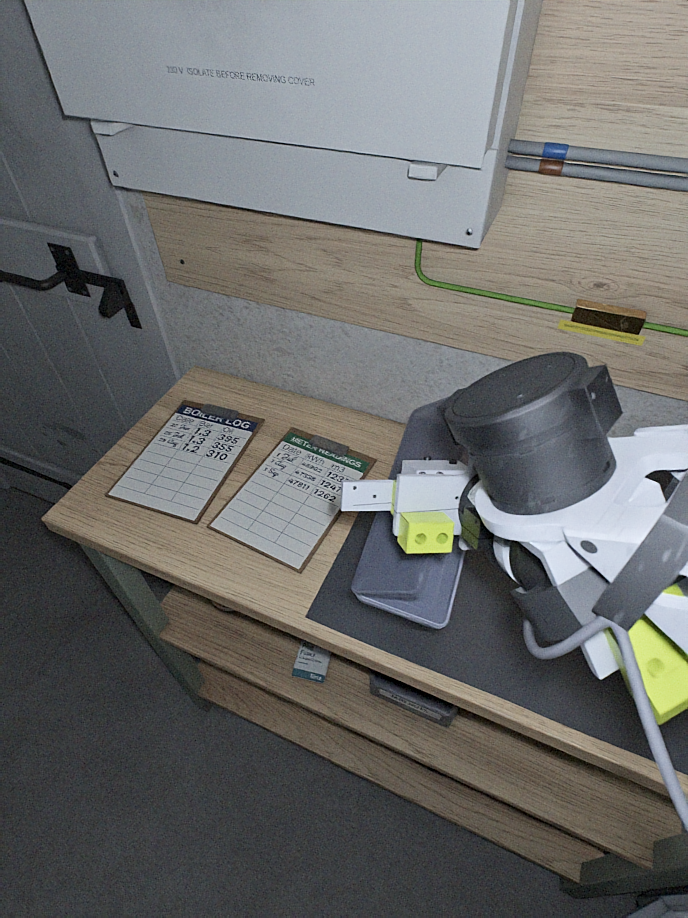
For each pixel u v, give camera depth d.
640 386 0.608
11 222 0.860
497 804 1.076
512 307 0.605
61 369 1.154
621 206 0.491
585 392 0.192
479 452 0.221
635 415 0.657
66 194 0.790
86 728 1.319
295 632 0.615
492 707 0.540
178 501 0.725
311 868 1.122
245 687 1.243
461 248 0.581
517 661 0.570
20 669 1.423
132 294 0.859
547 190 0.507
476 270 0.592
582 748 0.513
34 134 0.736
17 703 1.363
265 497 0.726
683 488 0.170
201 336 0.889
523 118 0.475
